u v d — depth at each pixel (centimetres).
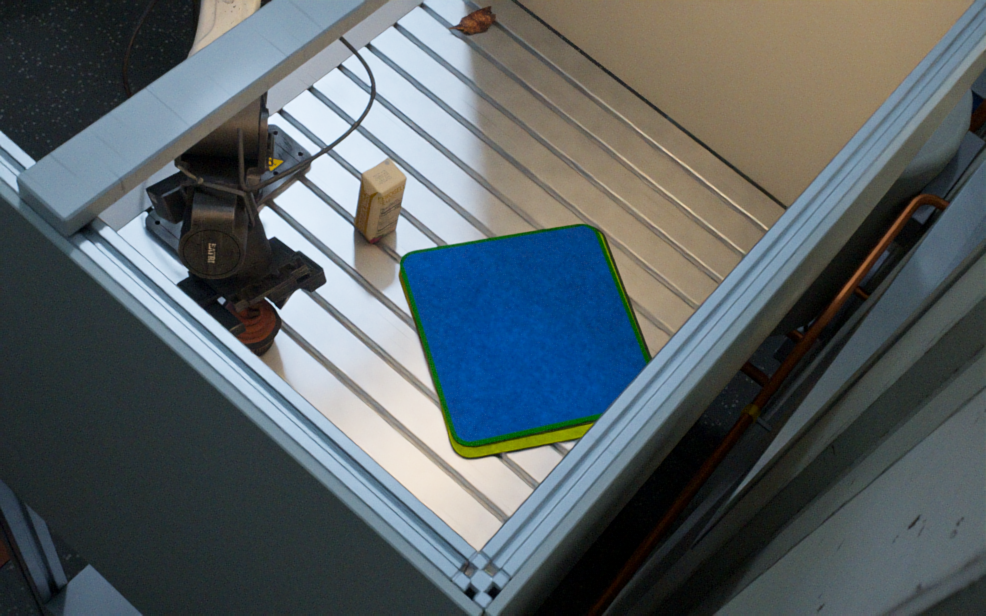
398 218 139.4
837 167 73.2
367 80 152.1
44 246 62.6
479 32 159.2
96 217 62.4
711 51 146.4
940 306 72.2
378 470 58.6
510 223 145.7
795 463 83.5
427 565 56.8
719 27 143.3
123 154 62.6
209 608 93.7
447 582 56.6
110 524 98.2
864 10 128.9
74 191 61.0
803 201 71.4
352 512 57.6
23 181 60.8
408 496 58.3
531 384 134.8
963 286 68.8
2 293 74.2
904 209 162.5
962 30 81.0
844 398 85.7
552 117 154.7
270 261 119.0
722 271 148.1
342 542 61.6
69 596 180.4
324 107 148.9
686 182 153.6
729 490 139.2
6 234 65.7
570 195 149.3
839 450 73.2
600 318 140.6
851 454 71.8
